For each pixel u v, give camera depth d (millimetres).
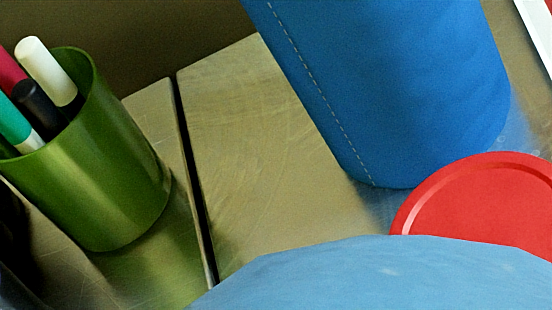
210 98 666
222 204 604
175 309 569
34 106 527
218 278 588
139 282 592
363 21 462
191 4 817
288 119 625
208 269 579
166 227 611
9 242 638
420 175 543
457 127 525
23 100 521
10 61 579
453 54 498
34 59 548
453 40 494
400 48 478
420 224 461
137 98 697
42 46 552
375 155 537
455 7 488
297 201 581
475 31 511
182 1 813
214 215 601
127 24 817
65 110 579
